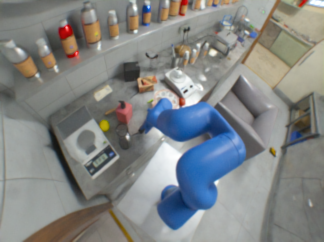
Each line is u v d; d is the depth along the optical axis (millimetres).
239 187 1483
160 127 415
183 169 237
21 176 389
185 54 1239
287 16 3357
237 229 1191
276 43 3597
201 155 251
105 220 1118
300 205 1084
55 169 626
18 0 298
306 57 1901
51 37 573
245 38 1958
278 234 1077
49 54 490
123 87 1081
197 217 600
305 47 2998
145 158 1233
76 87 897
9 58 388
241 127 1235
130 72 1043
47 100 753
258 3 2180
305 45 2981
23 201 356
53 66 534
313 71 1904
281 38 3404
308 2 2936
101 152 713
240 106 1652
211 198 242
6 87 523
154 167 746
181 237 534
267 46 3877
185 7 986
